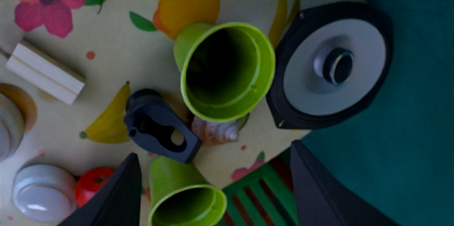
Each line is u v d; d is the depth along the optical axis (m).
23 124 0.287
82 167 0.327
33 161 0.308
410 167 0.393
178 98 0.329
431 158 0.331
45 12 0.263
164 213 0.316
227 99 0.270
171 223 0.306
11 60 0.253
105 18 0.280
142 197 0.366
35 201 0.285
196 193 0.337
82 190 0.285
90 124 0.312
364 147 0.537
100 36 0.284
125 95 0.311
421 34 0.298
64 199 0.299
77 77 0.281
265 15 0.325
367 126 0.504
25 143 0.299
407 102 0.367
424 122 0.336
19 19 0.258
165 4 0.291
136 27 0.291
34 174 0.294
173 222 0.309
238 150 0.381
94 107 0.306
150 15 0.291
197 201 0.328
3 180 0.306
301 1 0.332
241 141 0.377
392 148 0.438
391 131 0.429
